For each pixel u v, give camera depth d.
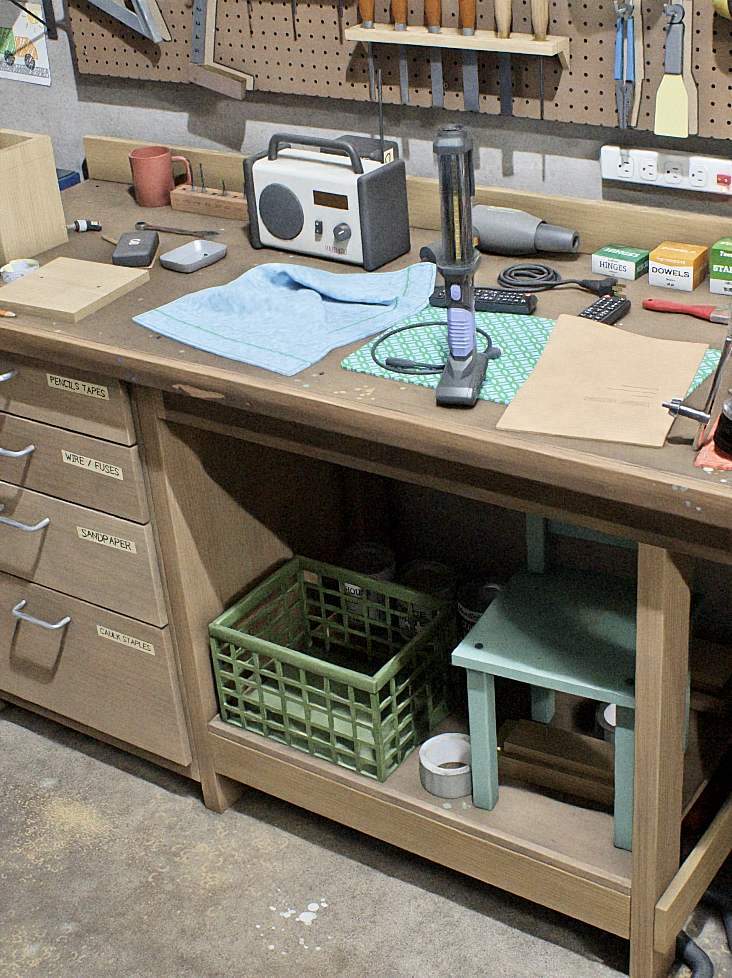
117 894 2.491
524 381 1.970
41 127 3.009
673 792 2.077
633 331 2.094
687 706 2.338
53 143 3.010
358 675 2.297
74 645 2.631
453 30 2.305
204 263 2.435
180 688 2.540
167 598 2.446
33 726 2.910
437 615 2.423
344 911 2.419
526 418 1.874
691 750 2.387
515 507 1.934
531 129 2.376
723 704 2.436
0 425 2.460
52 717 2.821
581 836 2.236
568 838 2.234
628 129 2.280
